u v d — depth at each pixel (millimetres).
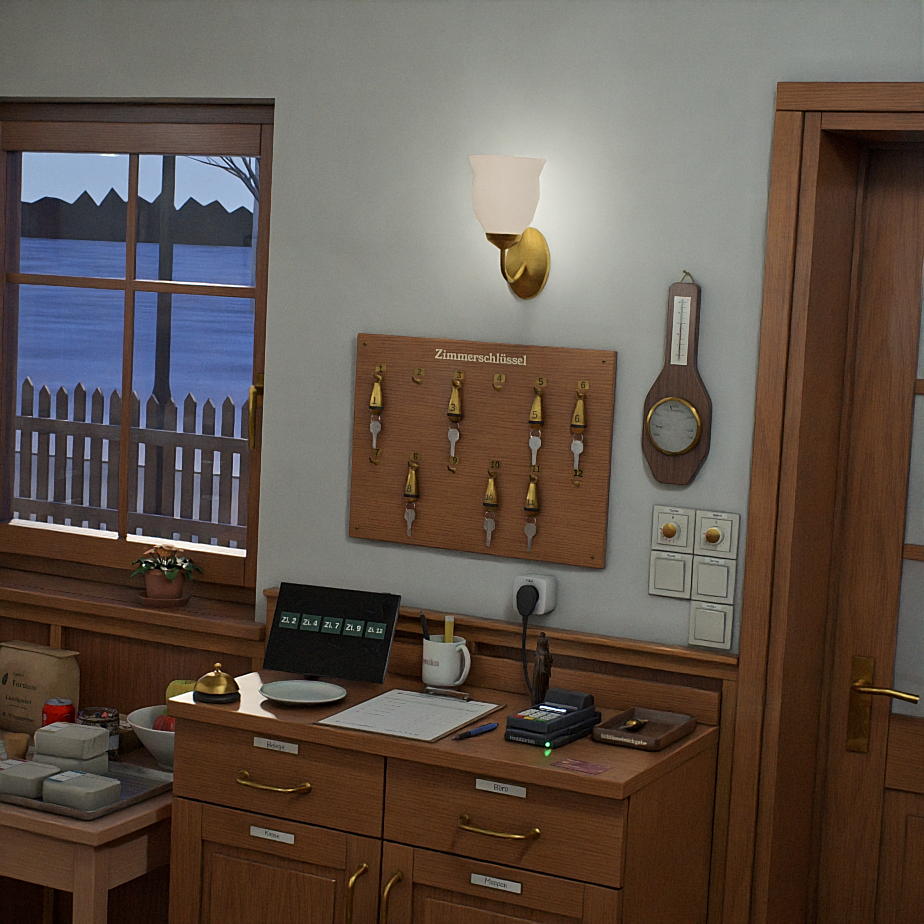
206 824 3322
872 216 3425
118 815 3351
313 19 3635
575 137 3401
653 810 3065
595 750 3109
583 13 3377
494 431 3499
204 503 10131
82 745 3515
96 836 3254
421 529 3585
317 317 3679
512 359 3471
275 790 3196
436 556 3595
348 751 3175
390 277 3597
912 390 3414
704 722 3325
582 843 2986
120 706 3962
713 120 3280
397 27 3552
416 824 3124
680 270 3328
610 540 3427
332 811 3198
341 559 3693
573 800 2988
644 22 3325
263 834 3265
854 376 3462
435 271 3552
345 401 3663
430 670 3462
